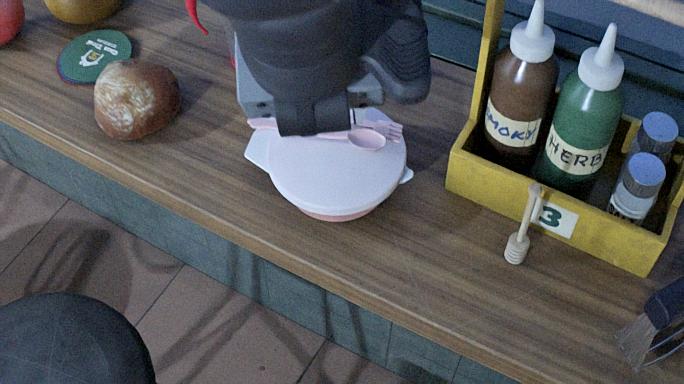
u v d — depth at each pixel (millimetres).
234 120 813
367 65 422
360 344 1489
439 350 1289
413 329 628
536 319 577
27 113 889
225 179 760
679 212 604
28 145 1927
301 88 413
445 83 784
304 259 675
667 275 566
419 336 1301
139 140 821
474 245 643
